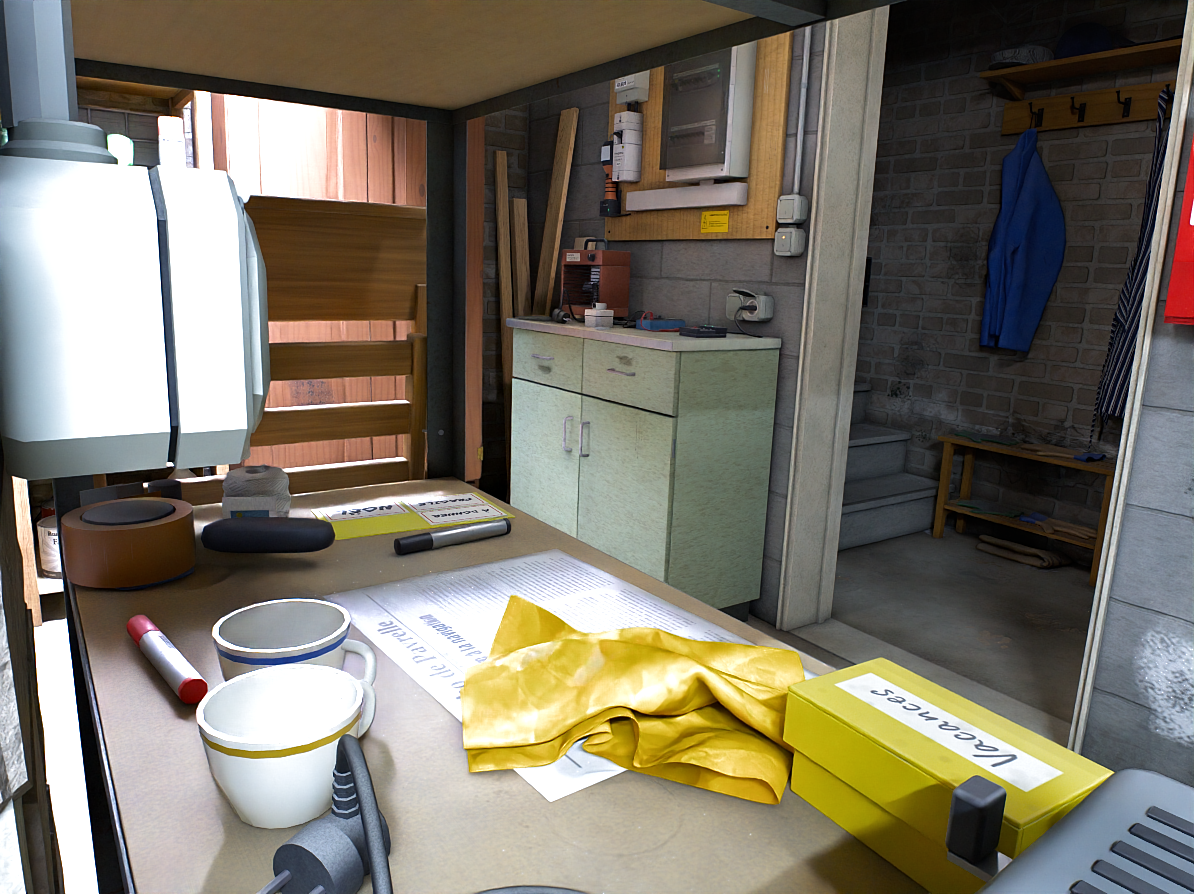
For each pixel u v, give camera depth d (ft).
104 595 2.260
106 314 0.600
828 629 8.193
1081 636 8.213
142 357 0.618
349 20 2.164
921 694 1.458
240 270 0.644
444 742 1.627
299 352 3.296
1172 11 8.994
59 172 0.589
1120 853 0.740
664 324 8.226
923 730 1.340
